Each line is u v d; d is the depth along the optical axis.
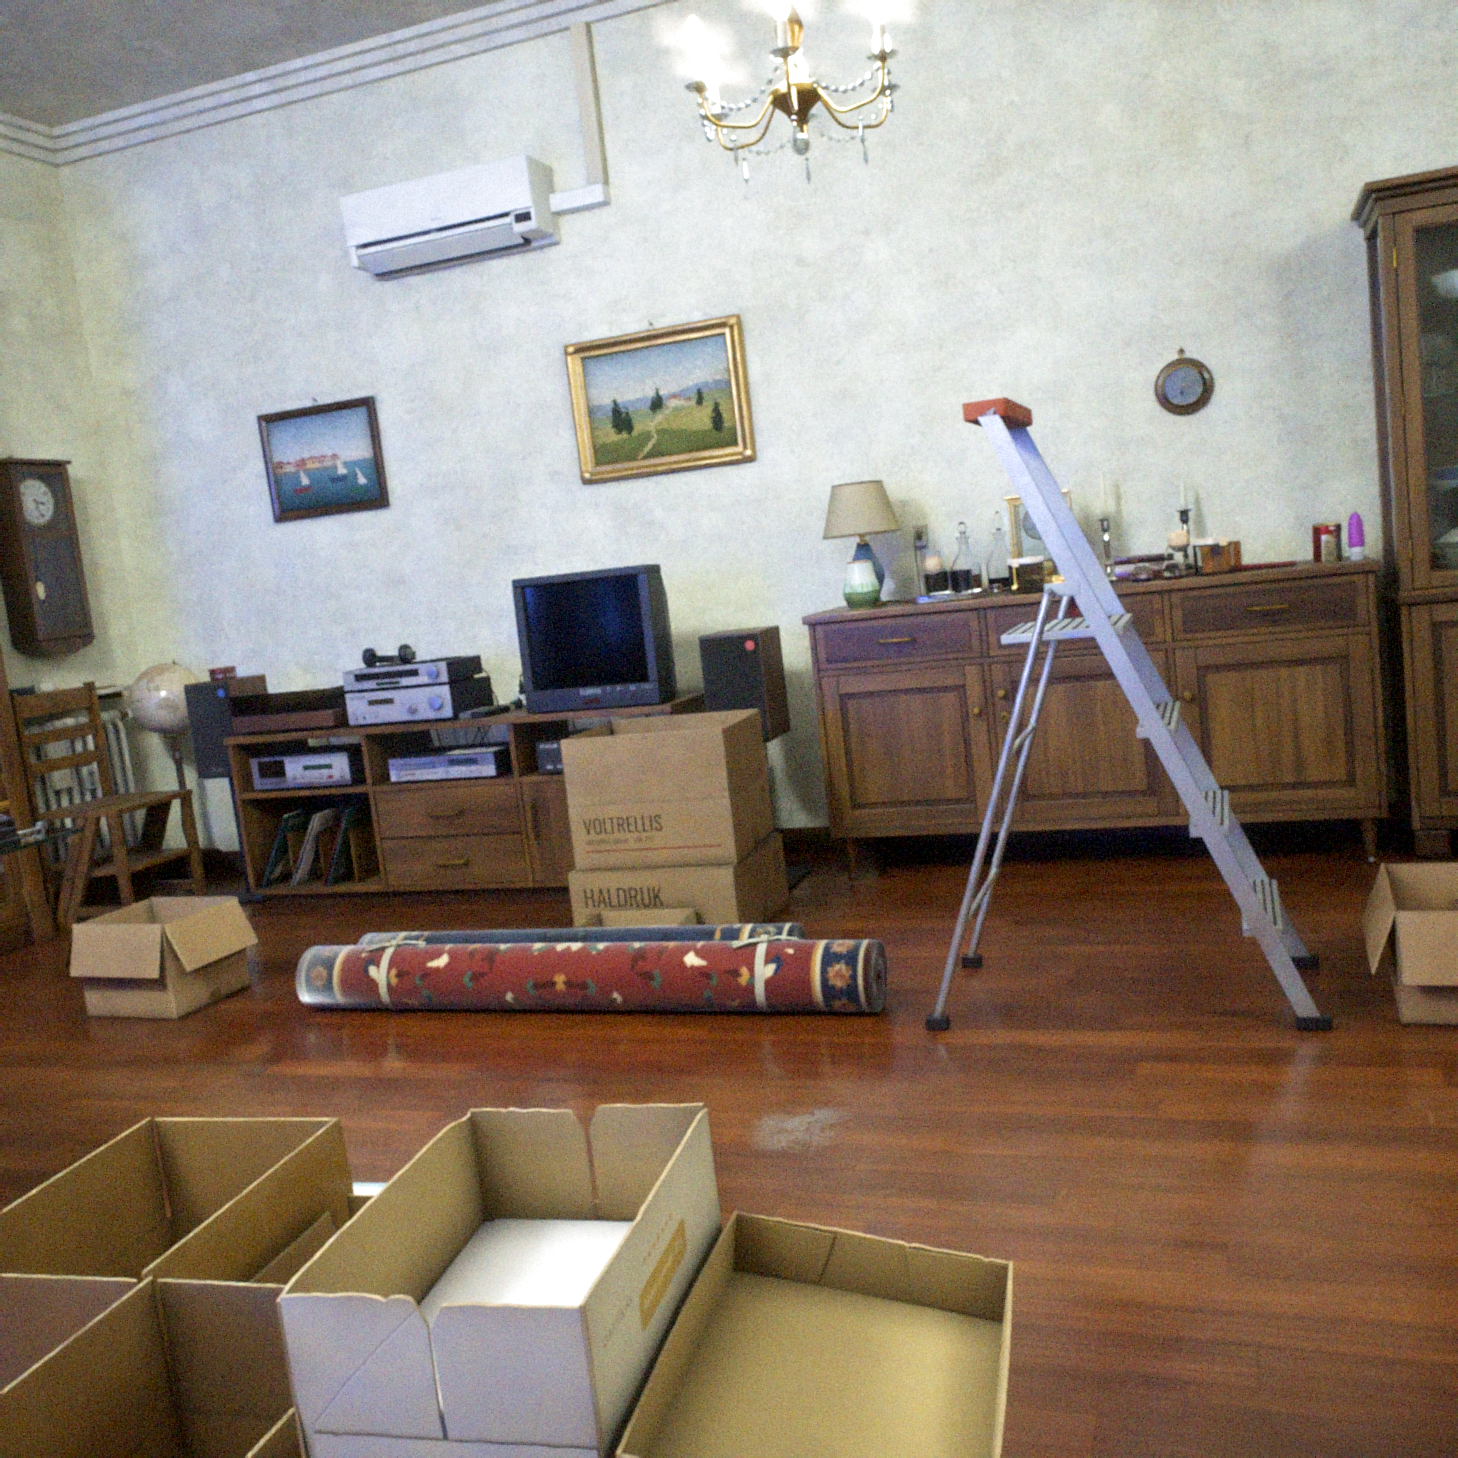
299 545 5.750
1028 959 3.576
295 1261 1.583
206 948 3.962
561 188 5.124
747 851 4.085
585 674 4.632
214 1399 1.372
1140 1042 2.931
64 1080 3.491
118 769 5.776
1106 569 4.590
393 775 4.938
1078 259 4.558
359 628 5.713
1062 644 4.267
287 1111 3.098
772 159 4.846
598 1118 1.206
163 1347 1.374
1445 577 3.956
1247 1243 2.091
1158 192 4.446
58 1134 3.118
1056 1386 1.798
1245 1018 2.998
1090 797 4.317
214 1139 1.792
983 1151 2.502
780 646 4.734
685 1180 1.103
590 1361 0.887
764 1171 2.522
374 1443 0.937
